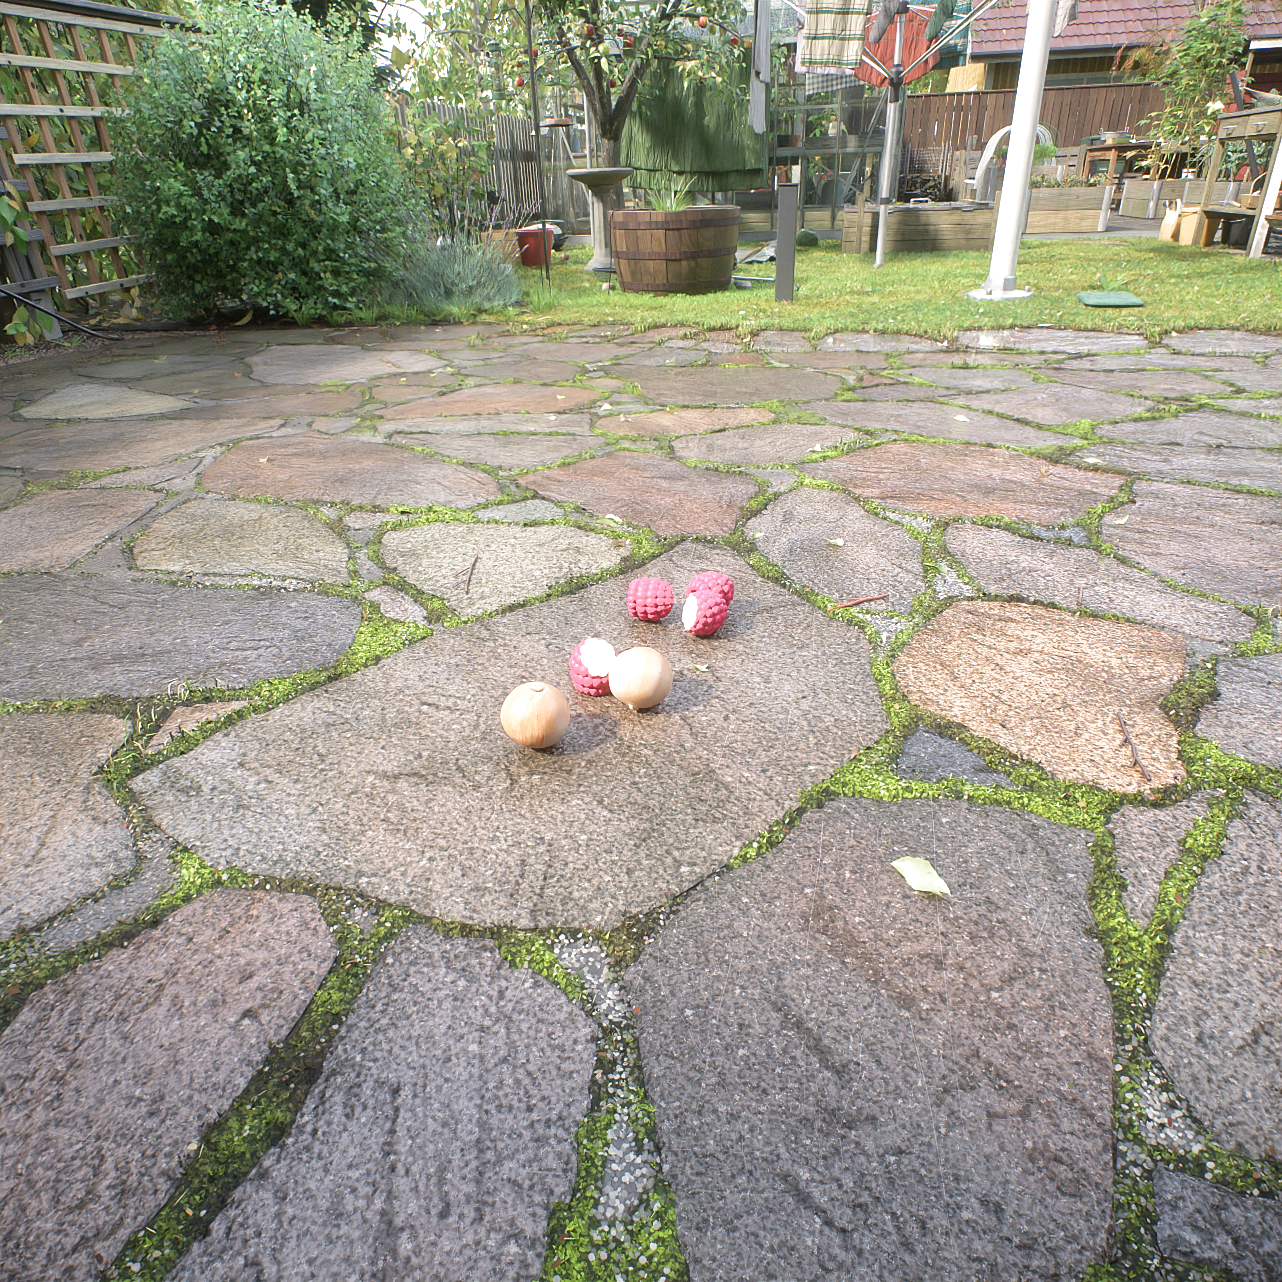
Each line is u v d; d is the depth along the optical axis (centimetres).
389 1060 62.0
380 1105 59.0
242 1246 51.3
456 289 426.9
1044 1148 55.1
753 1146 55.8
